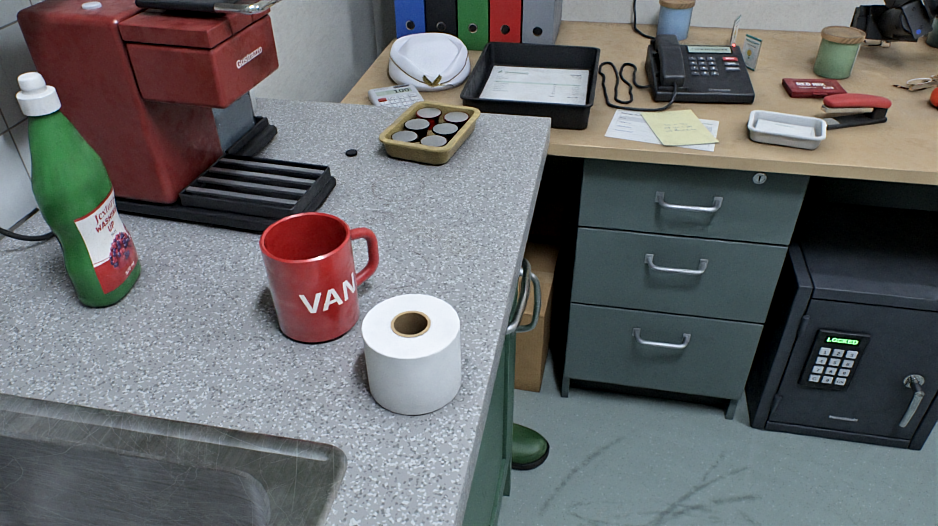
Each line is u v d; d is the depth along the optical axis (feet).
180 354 2.109
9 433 1.870
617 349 5.391
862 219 5.386
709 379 5.387
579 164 7.077
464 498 1.768
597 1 6.123
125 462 1.826
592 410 5.786
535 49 5.252
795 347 5.059
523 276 2.988
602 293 5.106
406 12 5.592
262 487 1.718
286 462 1.774
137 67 2.317
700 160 4.217
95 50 2.323
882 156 4.132
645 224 4.699
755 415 5.522
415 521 1.642
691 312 5.050
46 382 2.024
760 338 5.597
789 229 4.513
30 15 2.319
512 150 3.133
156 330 2.198
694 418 5.700
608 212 4.701
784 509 5.014
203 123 2.755
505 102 4.423
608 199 4.643
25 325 2.227
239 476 1.756
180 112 2.610
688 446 5.475
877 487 5.149
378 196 2.831
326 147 3.186
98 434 1.856
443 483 1.725
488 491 3.884
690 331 5.152
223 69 2.277
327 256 1.965
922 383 5.002
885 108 4.440
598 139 4.367
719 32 5.928
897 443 5.394
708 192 4.473
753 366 5.723
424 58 4.971
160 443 1.829
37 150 2.000
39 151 2.000
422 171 2.992
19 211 2.714
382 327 1.868
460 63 5.005
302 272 1.964
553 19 5.399
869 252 5.040
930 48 5.546
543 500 5.105
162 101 2.375
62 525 2.055
